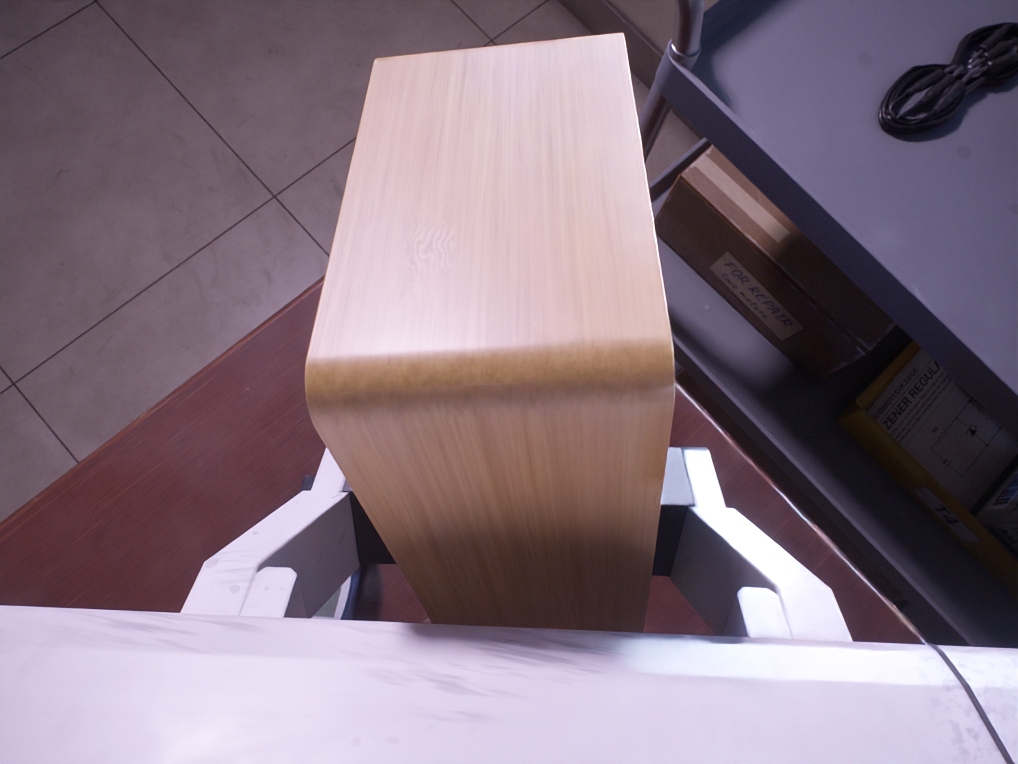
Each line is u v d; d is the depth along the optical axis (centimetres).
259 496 42.1
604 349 7.2
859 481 89.7
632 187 8.5
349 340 7.6
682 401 45.8
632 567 10.6
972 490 90.0
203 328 138.0
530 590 11.4
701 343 92.2
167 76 149.9
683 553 12.0
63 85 147.4
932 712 7.9
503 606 12.1
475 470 8.4
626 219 8.2
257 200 145.1
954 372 56.8
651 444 7.8
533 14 161.5
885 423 91.1
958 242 58.5
